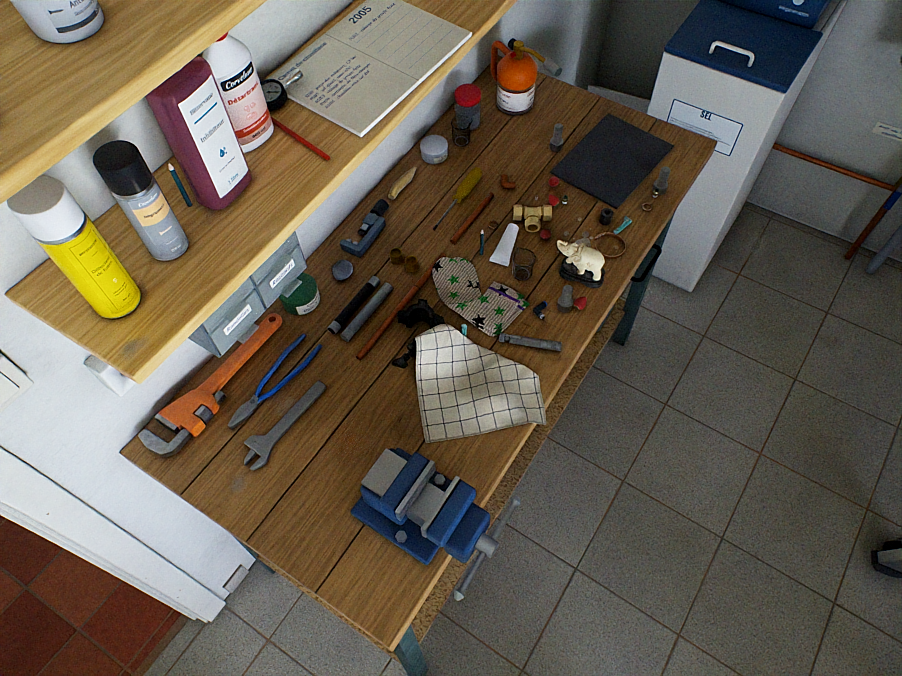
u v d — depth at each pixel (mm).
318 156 1079
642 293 2149
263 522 1230
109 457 1291
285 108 1134
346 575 1180
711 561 2041
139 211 891
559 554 2054
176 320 926
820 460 2192
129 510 1420
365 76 1160
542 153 1683
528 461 2002
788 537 2073
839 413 2273
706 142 1688
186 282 958
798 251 2610
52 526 1234
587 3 2257
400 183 1613
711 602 1983
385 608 1152
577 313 1443
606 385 2337
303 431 1317
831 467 2181
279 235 1002
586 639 1937
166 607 2002
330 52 1192
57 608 2011
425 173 1656
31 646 1966
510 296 1459
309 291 1430
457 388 1353
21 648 1964
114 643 1960
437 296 1472
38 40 719
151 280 961
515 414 1318
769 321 2456
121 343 910
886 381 2329
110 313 916
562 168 1648
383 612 1149
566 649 1925
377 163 1602
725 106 1908
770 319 2460
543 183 1633
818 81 2261
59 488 1203
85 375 1145
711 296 2515
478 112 1698
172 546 1627
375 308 1446
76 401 1156
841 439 2227
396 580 1174
